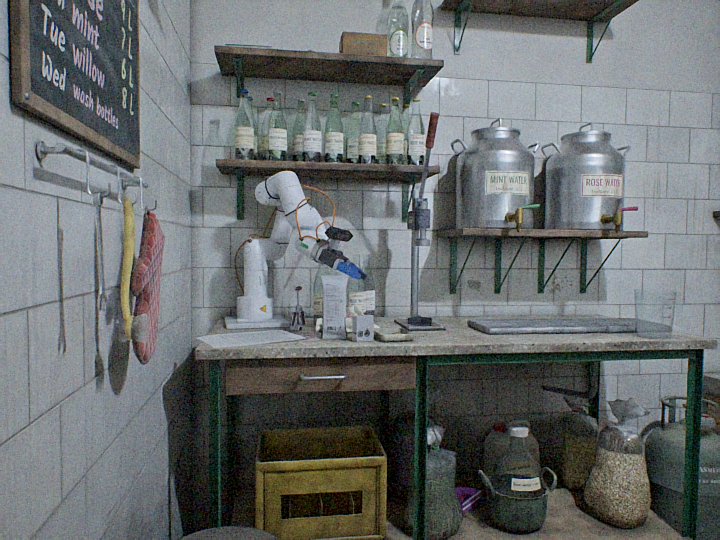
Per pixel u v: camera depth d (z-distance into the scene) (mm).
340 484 1656
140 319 930
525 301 2224
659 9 2254
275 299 2070
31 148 703
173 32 1654
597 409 2235
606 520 1805
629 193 2272
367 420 2147
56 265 783
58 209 789
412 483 1719
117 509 1086
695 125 2305
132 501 1198
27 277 692
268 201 1822
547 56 2190
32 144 706
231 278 2041
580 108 2222
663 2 2256
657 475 2078
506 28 2158
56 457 785
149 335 1045
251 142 1861
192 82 1987
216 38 1993
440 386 2186
